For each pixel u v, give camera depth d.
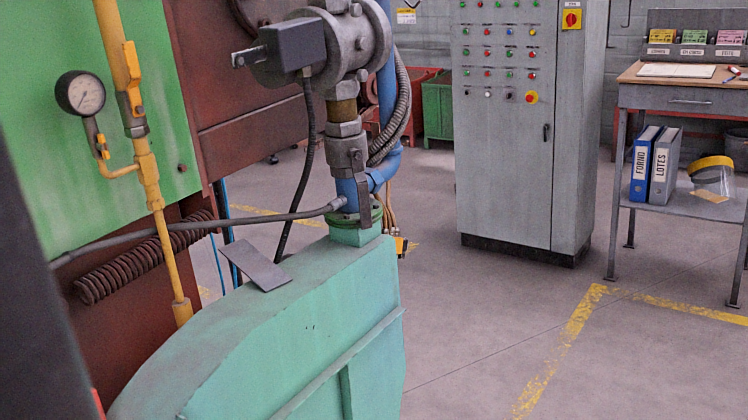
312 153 1.122
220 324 1.050
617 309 3.040
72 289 1.091
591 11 2.880
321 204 4.535
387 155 1.384
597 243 3.652
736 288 2.940
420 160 5.195
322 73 1.118
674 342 2.776
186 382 0.957
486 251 3.682
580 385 2.579
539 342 2.860
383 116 1.349
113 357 1.234
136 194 1.111
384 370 1.406
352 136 1.219
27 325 0.293
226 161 1.297
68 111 0.927
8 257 0.281
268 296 1.123
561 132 3.112
